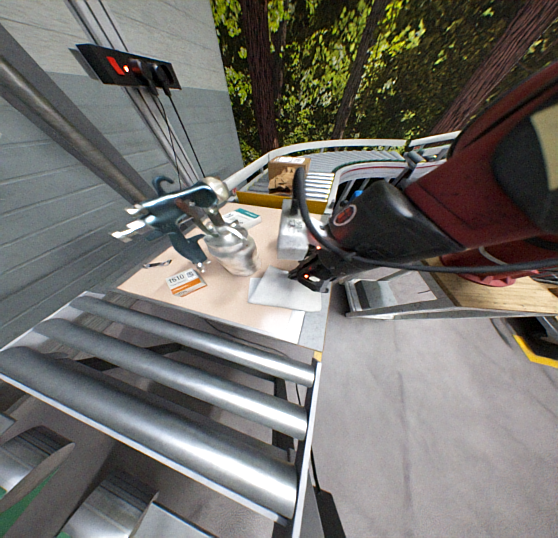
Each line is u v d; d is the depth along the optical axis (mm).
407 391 760
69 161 616
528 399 741
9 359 235
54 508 537
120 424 187
